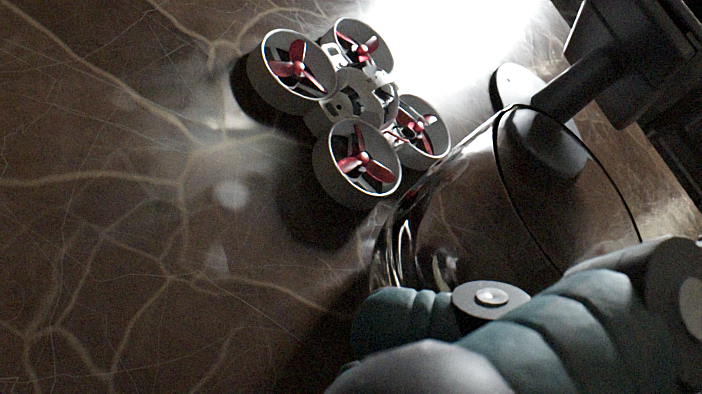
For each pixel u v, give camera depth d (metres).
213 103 0.262
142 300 0.193
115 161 0.215
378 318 0.105
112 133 0.221
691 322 0.072
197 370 0.192
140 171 0.219
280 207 0.254
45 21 0.229
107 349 0.178
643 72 0.416
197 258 0.215
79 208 0.197
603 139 0.562
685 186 3.241
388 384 0.052
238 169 0.250
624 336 0.066
